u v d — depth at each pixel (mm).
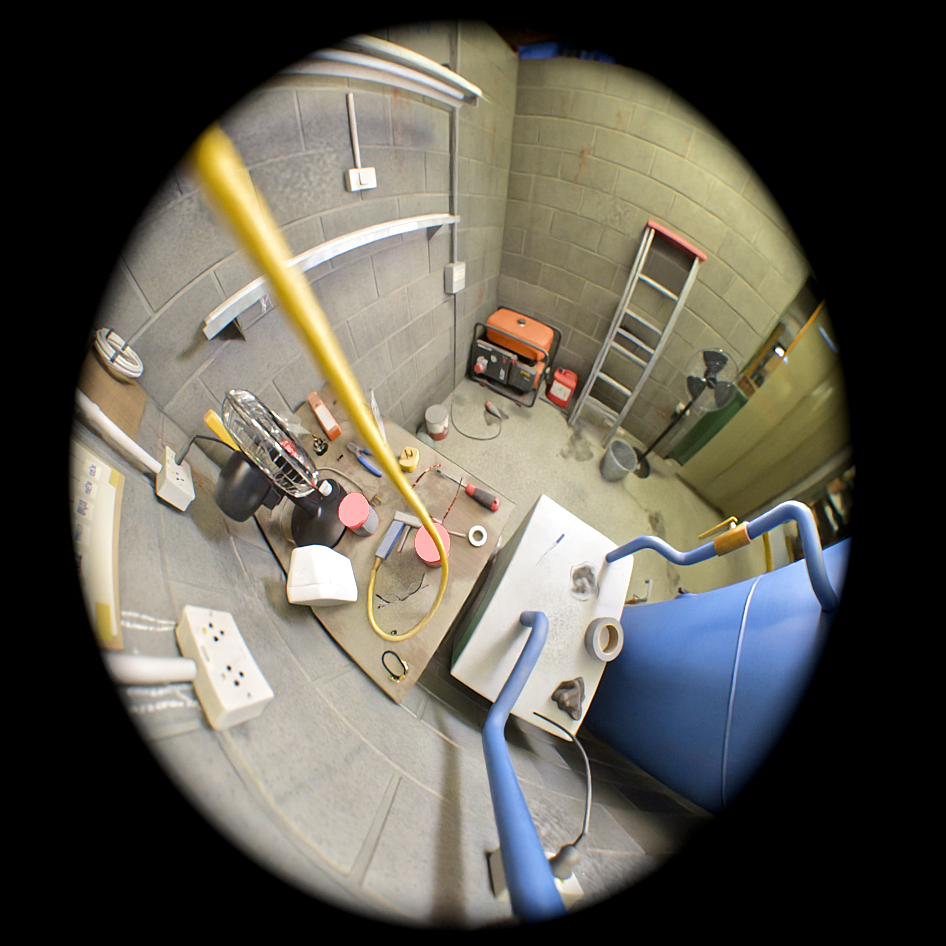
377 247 689
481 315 1767
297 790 82
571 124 496
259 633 237
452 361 1741
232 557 311
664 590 1197
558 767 400
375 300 850
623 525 1449
